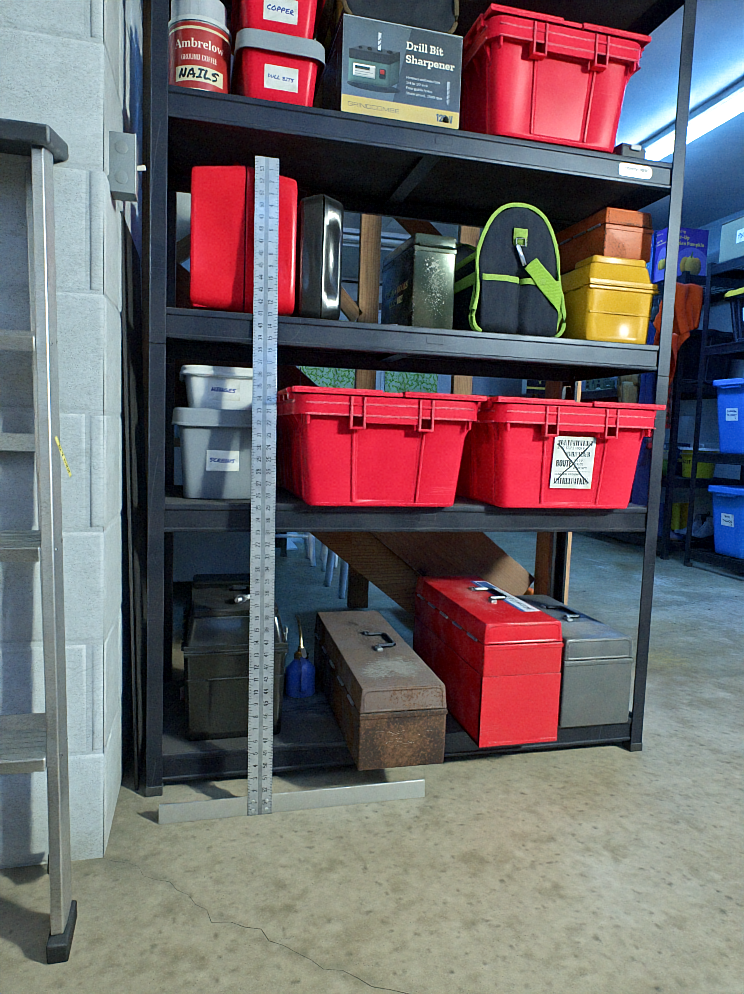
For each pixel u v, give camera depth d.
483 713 1.549
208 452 1.498
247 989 0.972
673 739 1.844
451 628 1.733
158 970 1.000
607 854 1.320
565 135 1.556
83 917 1.101
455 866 1.266
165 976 0.990
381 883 1.211
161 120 1.342
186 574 3.054
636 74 3.125
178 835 1.331
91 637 1.210
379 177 1.753
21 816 1.209
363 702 1.413
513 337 1.573
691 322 4.421
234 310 1.475
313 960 1.030
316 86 1.540
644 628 1.735
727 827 1.429
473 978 1.007
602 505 1.618
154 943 1.052
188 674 1.510
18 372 1.139
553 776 1.617
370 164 1.670
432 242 1.541
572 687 1.669
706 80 3.155
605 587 3.721
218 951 1.040
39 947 1.035
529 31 1.471
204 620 1.517
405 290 1.590
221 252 1.450
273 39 1.394
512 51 1.488
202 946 1.049
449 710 1.739
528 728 1.582
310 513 1.498
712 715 2.017
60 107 1.116
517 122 1.520
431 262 1.545
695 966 1.045
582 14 1.760
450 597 1.771
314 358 1.911
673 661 2.502
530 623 1.562
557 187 1.777
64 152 1.091
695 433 4.385
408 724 1.440
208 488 1.511
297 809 1.434
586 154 1.573
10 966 0.997
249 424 1.497
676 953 1.071
